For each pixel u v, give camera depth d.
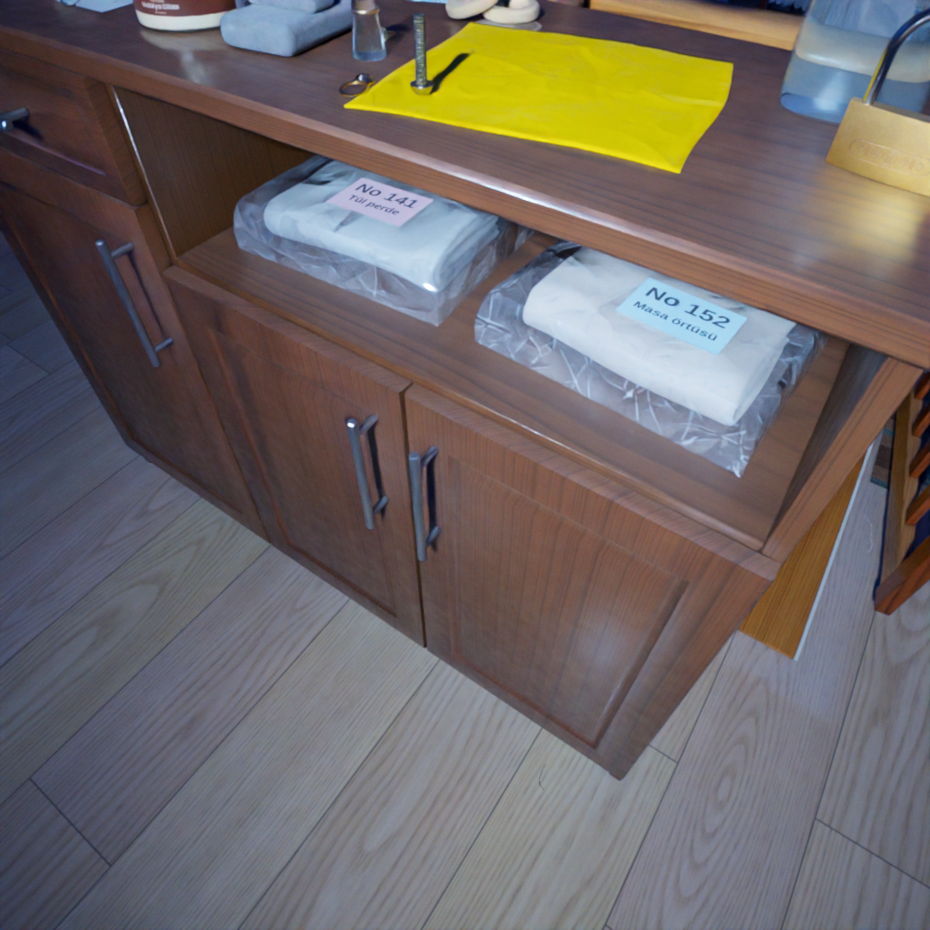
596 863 0.837
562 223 0.336
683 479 0.484
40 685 0.982
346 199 0.637
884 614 1.077
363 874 0.826
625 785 0.900
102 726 0.944
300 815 0.871
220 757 0.918
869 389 0.332
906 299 0.278
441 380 0.553
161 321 0.754
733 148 0.376
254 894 0.810
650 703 0.657
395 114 0.402
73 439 1.319
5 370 1.457
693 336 0.500
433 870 0.830
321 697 0.978
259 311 0.632
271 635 1.043
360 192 0.647
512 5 0.546
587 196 0.334
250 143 0.689
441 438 0.565
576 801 0.886
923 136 0.326
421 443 0.590
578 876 0.827
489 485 0.574
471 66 0.457
